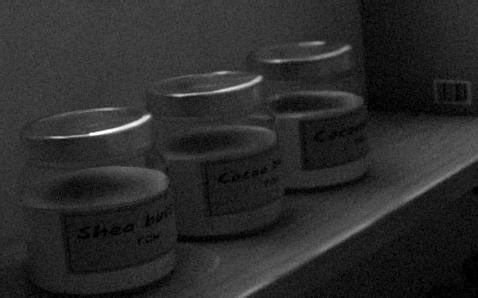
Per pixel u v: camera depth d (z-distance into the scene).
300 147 0.880
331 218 0.818
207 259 0.769
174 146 0.845
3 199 0.871
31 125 0.757
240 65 1.070
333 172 0.884
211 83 0.825
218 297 0.697
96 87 0.936
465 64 1.052
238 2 1.064
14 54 0.873
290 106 0.877
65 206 0.715
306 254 0.751
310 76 0.875
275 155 0.813
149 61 0.980
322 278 0.752
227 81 0.829
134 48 0.966
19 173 0.747
